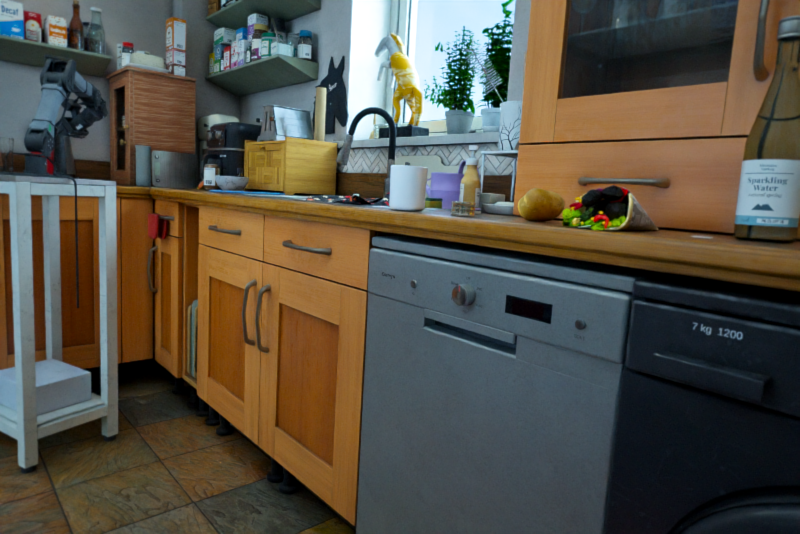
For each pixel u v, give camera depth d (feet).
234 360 5.775
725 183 2.909
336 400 4.293
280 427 5.064
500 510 3.056
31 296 5.363
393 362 3.712
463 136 5.634
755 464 2.027
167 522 4.883
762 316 1.986
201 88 9.243
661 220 3.170
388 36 6.785
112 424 6.294
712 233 3.057
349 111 7.322
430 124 7.090
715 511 2.046
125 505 5.094
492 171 5.458
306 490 5.533
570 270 2.678
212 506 5.162
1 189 5.279
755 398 1.933
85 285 7.127
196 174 8.586
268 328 5.109
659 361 2.183
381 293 3.760
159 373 8.614
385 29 7.539
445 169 5.861
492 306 3.023
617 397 2.508
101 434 6.469
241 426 5.651
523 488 2.929
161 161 8.229
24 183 5.192
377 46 7.487
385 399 3.795
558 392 2.741
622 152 3.330
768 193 2.353
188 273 6.927
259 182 7.411
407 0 7.335
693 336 2.161
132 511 5.009
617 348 2.482
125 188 7.208
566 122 3.611
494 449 3.071
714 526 2.017
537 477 2.858
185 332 7.005
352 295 4.073
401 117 7.541
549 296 2.742
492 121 5.689
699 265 2.192
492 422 3.074
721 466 2.115
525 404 2.897
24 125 8.055
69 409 5.979
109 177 8.853
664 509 2.289
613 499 2.460
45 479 5.448
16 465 5.672
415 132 6.424
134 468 5.754
